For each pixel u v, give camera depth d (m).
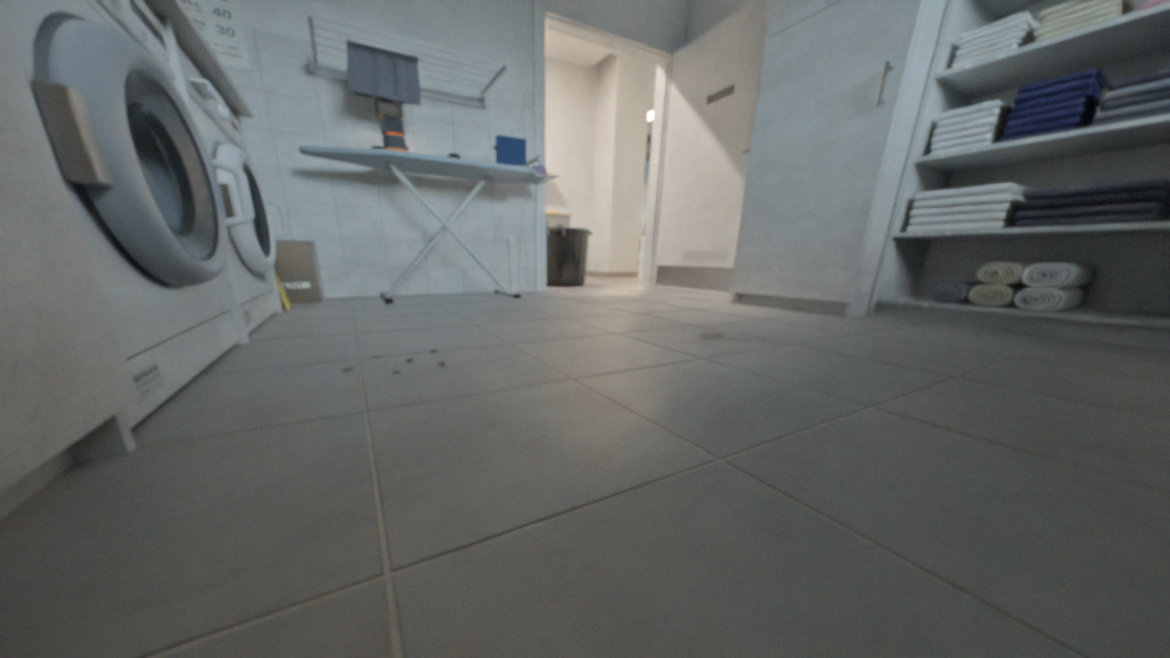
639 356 0.888
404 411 0.556
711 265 2.506
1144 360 0.915
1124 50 1.137
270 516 0.330
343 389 0.644
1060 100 1.131
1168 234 1.175
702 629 0.234
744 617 0.242
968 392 0.671
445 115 2.063
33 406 0.288
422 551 0.293
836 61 1.434
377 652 0.218
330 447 0.449
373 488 0.373
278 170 1.797
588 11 2.271
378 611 0.243
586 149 4.421
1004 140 1.227
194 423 0.508
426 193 2.122
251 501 0.350
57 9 0.444
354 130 1.893
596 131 4.397
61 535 0.305
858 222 1.444
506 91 2.175
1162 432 0.520
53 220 0.338
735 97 2.201
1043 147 1.208
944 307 1.381
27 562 0.278
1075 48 1.130
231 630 0.231
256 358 0.827
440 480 0.386
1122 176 1.230
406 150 1.700
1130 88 1.026
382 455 0.433
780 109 1.633
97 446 0.415
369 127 1.918
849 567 0.283
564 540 0.306
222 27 1.587
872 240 1.463
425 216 2.151
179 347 0.619
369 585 0.262
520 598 0.254
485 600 0.252
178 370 0.604
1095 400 0.640
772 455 0.445
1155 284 1.206
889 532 0.321
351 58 1.592
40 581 0.262
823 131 1.503
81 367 0.344
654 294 2.455
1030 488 0.386
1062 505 0.360
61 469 0.391
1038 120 1.165
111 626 0.231
